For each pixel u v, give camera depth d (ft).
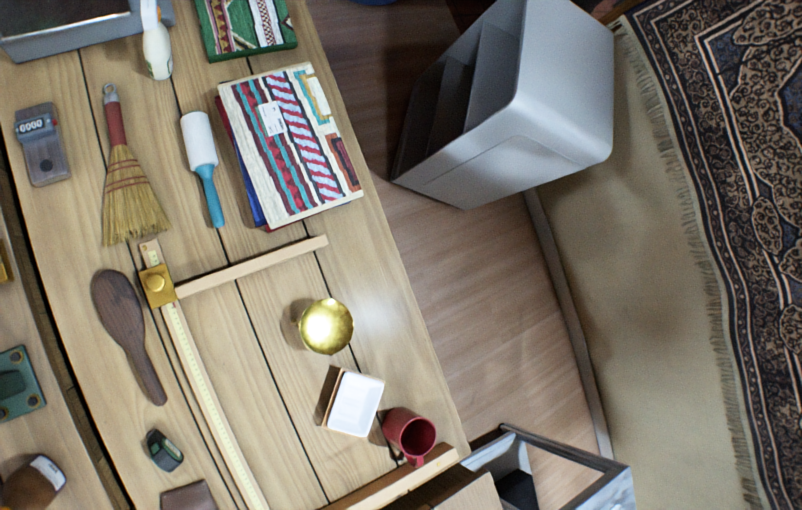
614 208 5.474
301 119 2.654
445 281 6.238
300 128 2.645
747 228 3.784
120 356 2.311
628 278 5.608
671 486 5.742
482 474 2.984
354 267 2.933
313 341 2.561
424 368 3.036
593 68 3.902
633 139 4.854
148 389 2.202
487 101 4.504
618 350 6.144
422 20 6.687
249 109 2.538
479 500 2.934
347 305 2.883
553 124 3.631
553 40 3.727
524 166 4.470
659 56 3.978
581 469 6.863
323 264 2.855
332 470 2.699
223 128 2.706
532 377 6.639
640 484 6.365
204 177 2.524
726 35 3.300
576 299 6.679
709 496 5.129
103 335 2.288
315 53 3.012
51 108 2.210
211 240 2.603
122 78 2.480
